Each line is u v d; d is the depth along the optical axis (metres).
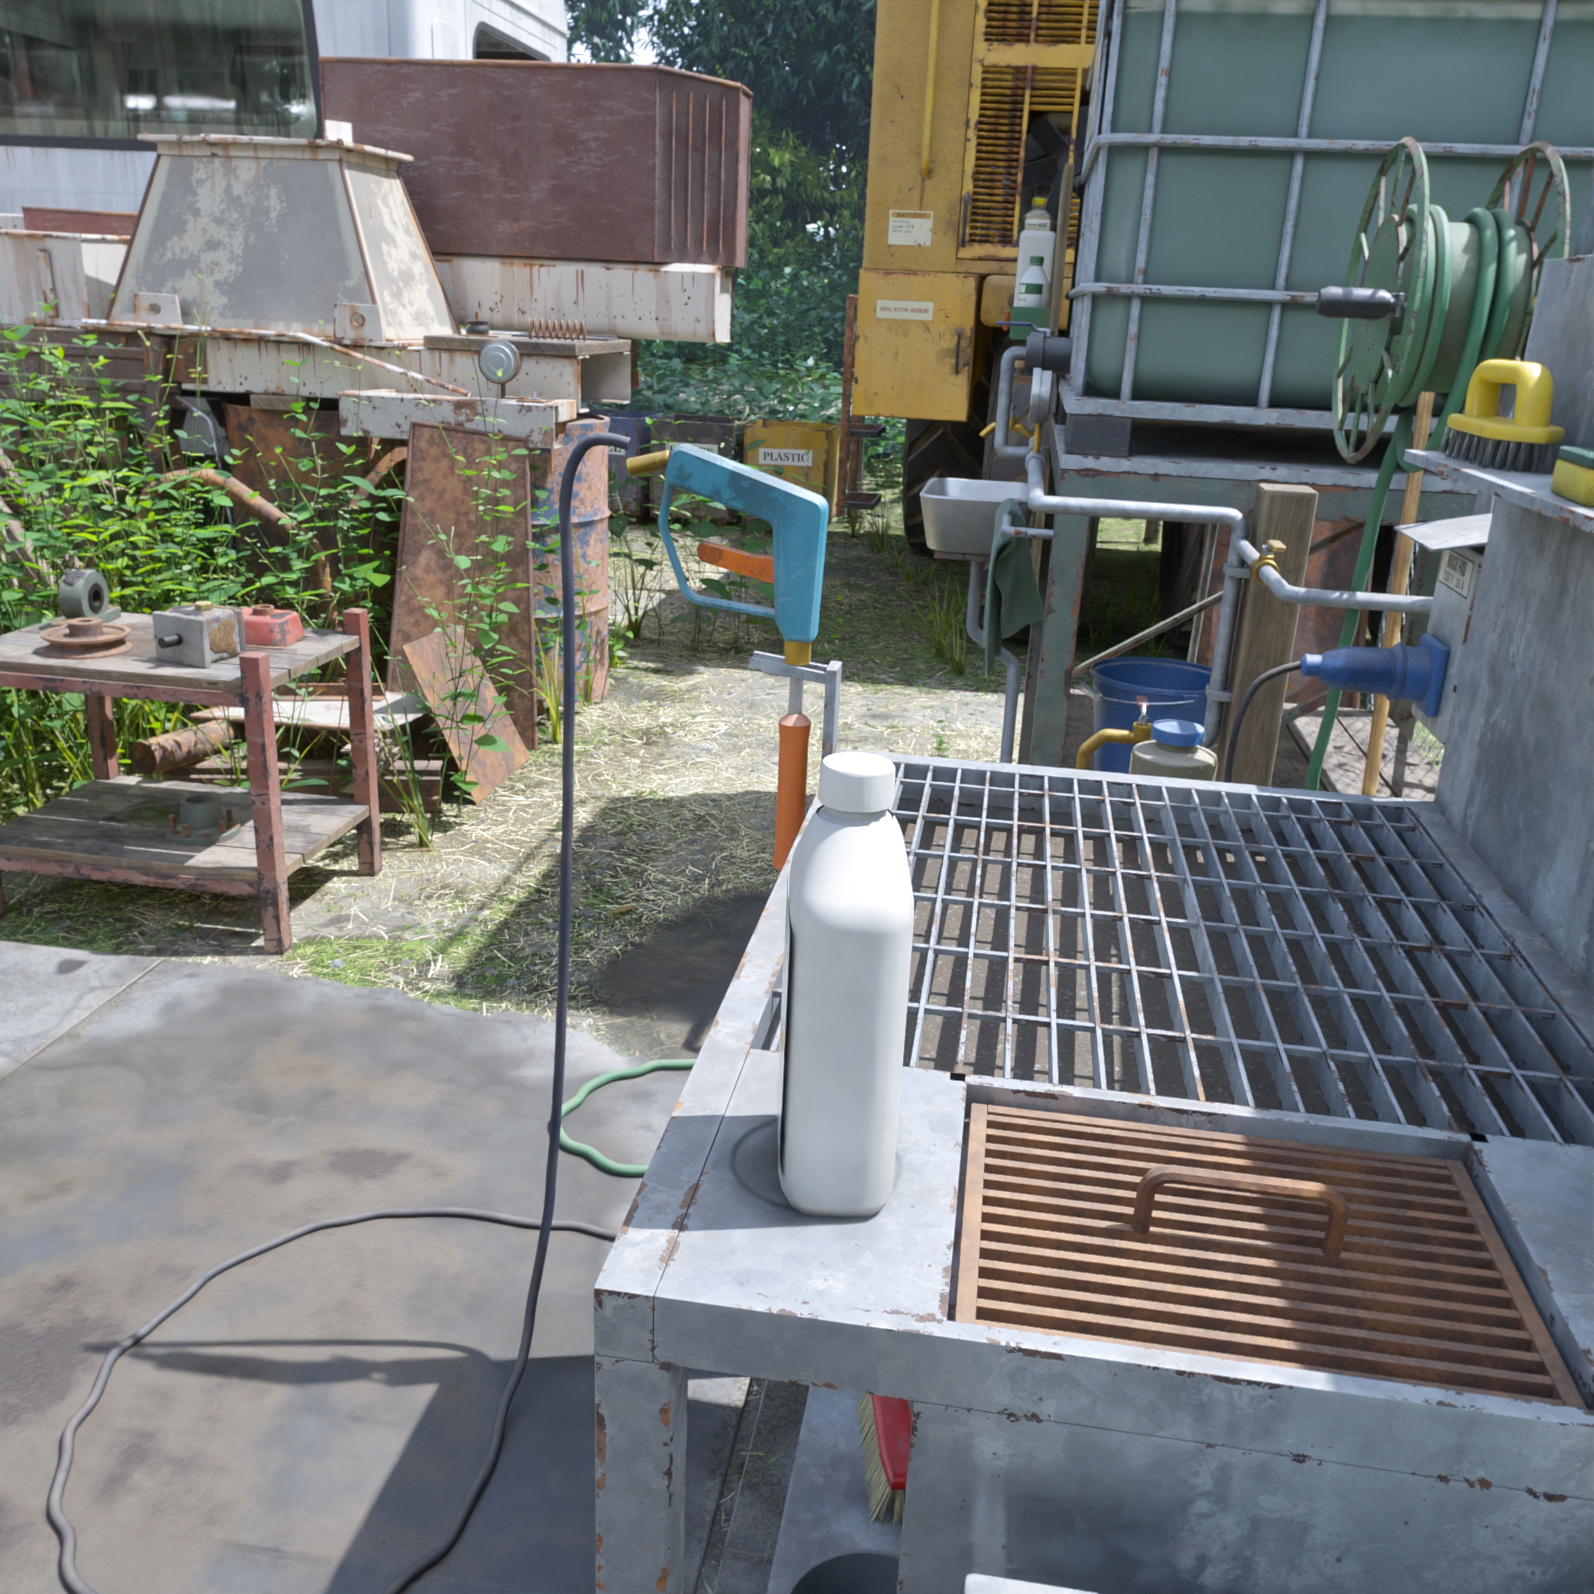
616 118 4.477
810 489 8.071
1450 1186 0.828
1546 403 1.139
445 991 2.681
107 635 2.792
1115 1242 0.763
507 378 3.954
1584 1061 0.970
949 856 1.268
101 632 2.787
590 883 3.220
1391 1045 1.006
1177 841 1.322
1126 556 8.036
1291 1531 0.673
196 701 2.653
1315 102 2.288
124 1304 1.826
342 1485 1.568
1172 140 2.315
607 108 4.472
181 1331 1.784
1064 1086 0.891
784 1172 0.754
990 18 4.730
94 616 2.966
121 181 5.081
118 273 4.508
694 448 1.450
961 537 3.339
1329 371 2.413
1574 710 1.133
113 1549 1.475
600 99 4.467
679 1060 2.447
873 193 4.977
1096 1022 0.974
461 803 3.586
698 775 3.987
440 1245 1.968
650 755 4.141
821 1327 0.676
